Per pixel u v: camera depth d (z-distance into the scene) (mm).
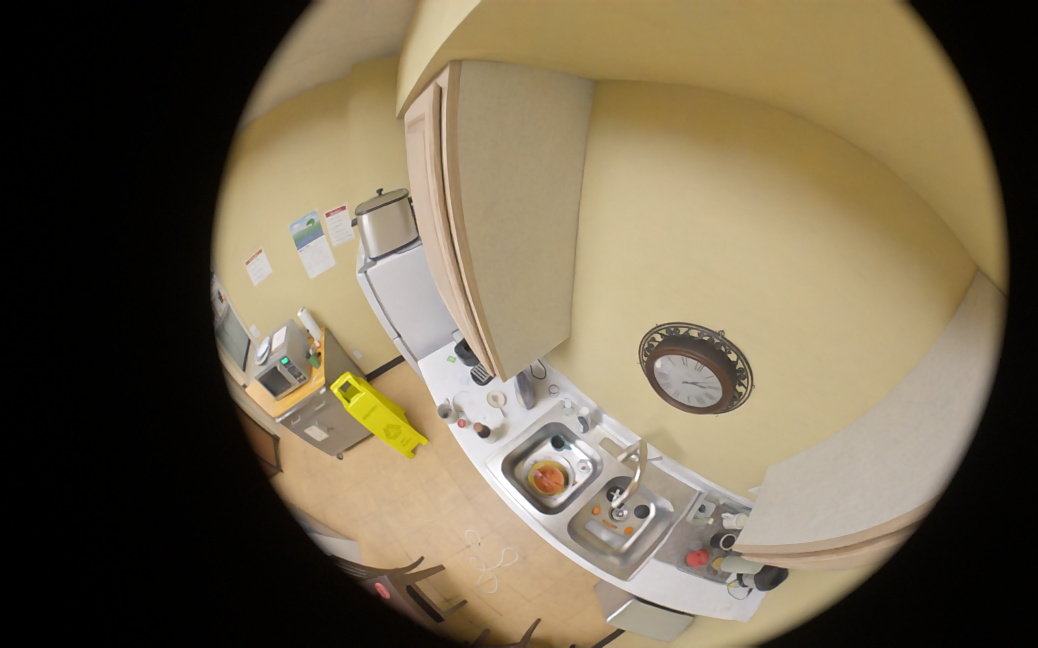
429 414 1368
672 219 413
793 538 128
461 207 316
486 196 345
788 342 336
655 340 543
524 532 826
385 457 841
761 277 341
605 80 369
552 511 635
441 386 908
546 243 520
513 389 1022
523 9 91
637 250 493
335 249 842
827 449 266
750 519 297
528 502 585
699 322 457
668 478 747
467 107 237
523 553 669
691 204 378
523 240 460
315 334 663
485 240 384
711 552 398
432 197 304
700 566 342
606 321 656
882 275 184
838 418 273
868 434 170
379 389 1304
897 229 148
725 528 495
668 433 695
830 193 219
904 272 149
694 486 707
